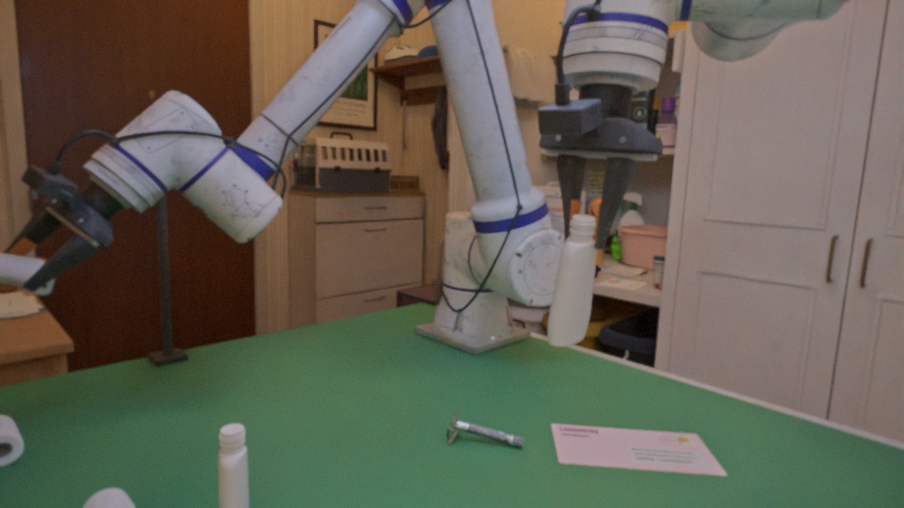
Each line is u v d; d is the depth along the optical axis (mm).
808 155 1162
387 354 1159
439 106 3009
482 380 1033
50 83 2163
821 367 1175
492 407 916
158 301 2558
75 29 2199
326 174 2753
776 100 1197
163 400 899
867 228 1099
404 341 1251
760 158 1229
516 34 1974
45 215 727
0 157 2083
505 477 707
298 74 972
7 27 2040
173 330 2624
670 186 2079
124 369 1026
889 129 1061
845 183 1119
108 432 788
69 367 2335
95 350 2397
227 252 2765
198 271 2673
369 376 1034
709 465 751
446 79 991
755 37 533
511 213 1005
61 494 639
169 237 2557
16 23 2073
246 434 796
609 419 887
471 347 1178
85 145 2273
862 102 1088
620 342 1607
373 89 3266
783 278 1215
